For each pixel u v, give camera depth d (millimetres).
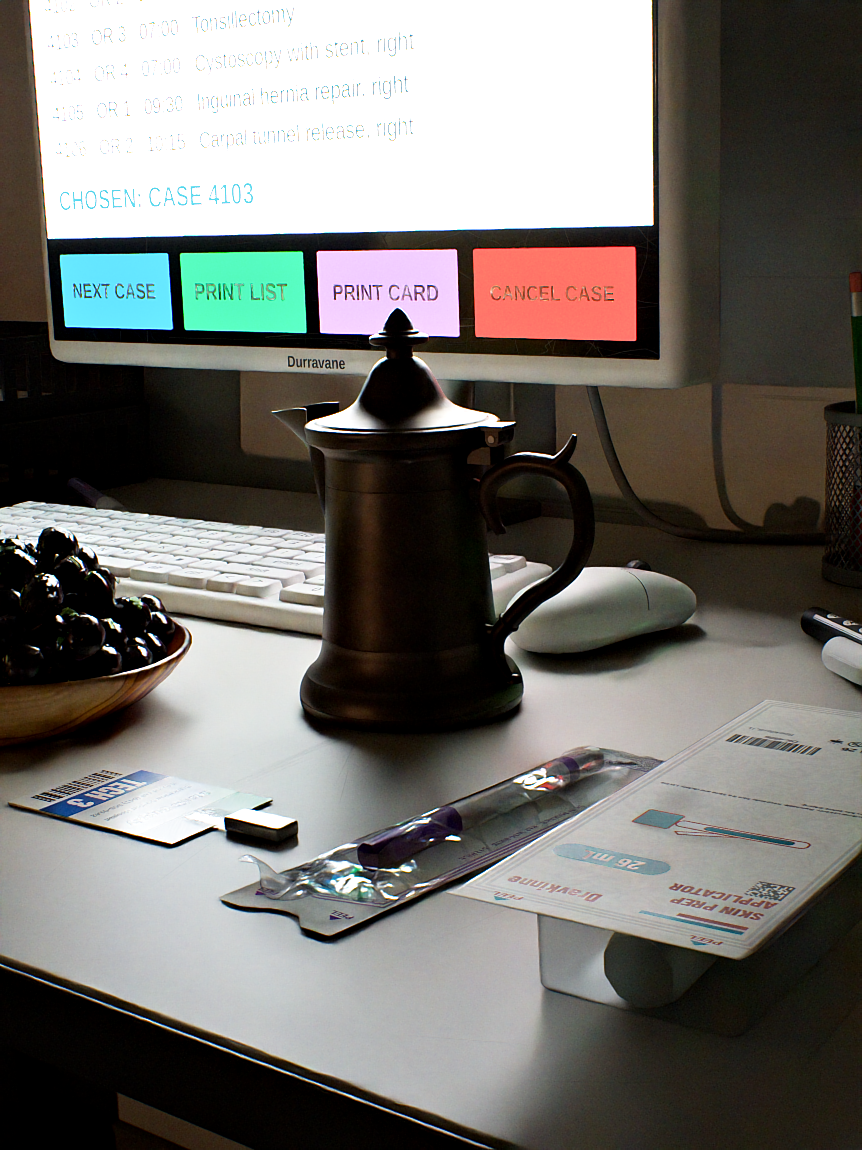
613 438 1219
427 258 1018
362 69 1023
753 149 1114
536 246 972
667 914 453
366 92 1024
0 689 710
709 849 499
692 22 902
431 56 991
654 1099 430
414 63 999
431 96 996
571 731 730
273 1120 457
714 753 583
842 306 1096
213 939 534
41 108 1200
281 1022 478
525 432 1265
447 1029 470
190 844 614
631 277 936
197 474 1484
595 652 856
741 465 1161
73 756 719
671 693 781
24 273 1574
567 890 471
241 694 803
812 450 1127
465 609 741
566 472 714
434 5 983
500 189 979
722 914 452
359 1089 441
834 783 550
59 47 1178
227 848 609
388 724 729
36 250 1558
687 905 459
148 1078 486
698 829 515
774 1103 426
